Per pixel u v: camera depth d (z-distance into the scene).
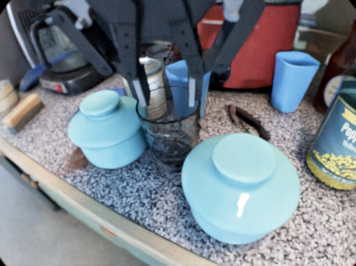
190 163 0.192
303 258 0.174
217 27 0.326
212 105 0.384
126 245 0.655
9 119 0.352
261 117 0.344
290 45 0.349
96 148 0.232
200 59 0.134
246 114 0.332
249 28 0.111
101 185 0.263
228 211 0.151
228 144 0.174
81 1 0.104
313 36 0.466
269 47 0.330
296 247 0.183
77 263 0.953
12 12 0.448
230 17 0.113
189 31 0.111
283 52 0.316
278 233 0.196
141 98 0.175
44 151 0.324
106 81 0.509
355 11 0.375
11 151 0.330
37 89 0.525
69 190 0.258
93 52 0.130
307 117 0.334
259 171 0.149
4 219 1.149
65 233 1.083
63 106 0.433
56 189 0.261
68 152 0.317
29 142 0.346
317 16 0.444
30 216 1.171
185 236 0.205
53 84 0.458
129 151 0.262
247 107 0.369
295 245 0.185
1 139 0.361
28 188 0.922
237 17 0.106
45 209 1.209
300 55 0.317
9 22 0.455
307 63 0.309
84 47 0.126
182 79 0.269
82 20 0.112
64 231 1.092
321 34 0.453
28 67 0.560
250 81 0.379
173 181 0.259
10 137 0.364
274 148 0.198
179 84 0.280
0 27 0.432
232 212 0.150
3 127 0.396
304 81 0.292
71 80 0.437
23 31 0.506
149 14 0.107
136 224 0.218
